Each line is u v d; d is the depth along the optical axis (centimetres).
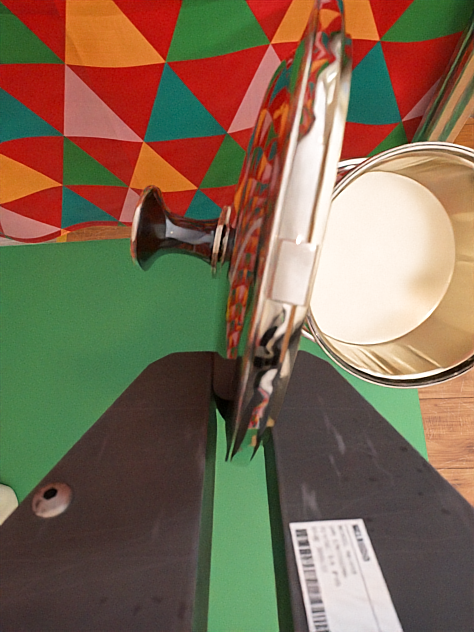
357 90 27.2
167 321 40.8
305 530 5.9
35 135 31.7
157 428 7.8
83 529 6.0
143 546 5.7
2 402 39.7
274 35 23.8
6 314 42.5
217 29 22.8
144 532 5.9
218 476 36.2
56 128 30.8
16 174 35.2
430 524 6.0
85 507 6.3
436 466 113.6
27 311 42.4
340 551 5.6
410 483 6.6
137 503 6.4
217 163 33.4
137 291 42.1
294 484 6.6
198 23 22.3
